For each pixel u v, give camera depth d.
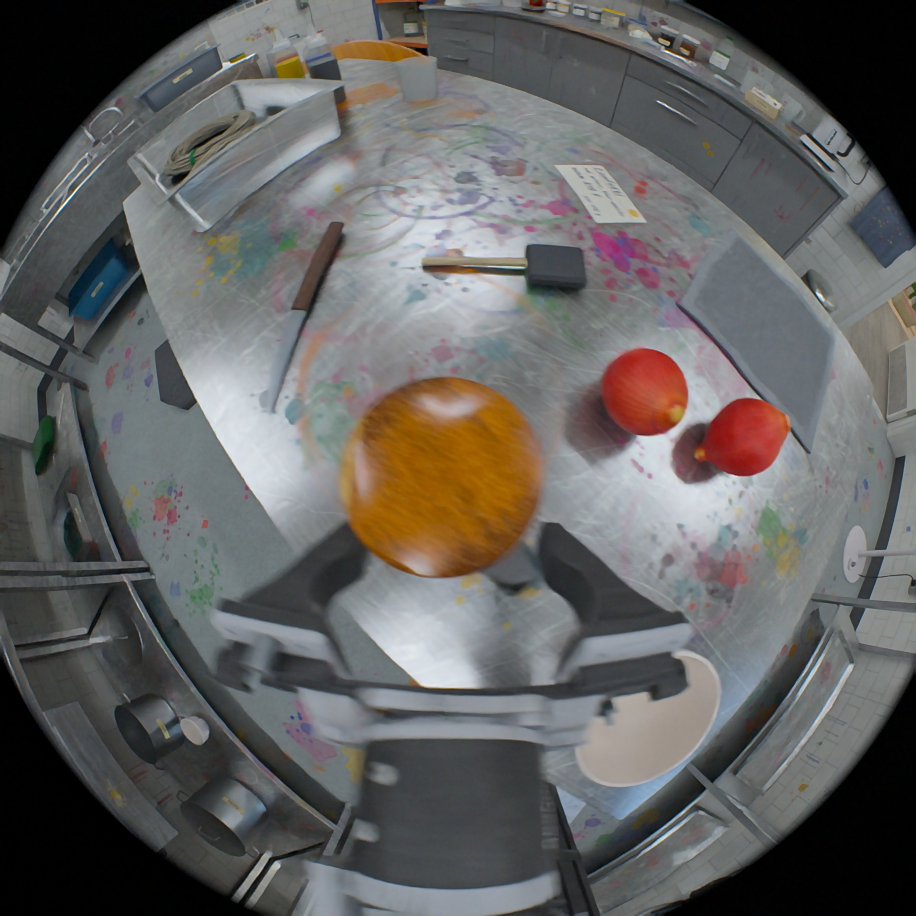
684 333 0.306
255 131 0.274
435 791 0.054
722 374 0.297
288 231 0.346
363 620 0.261
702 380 0.295
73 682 0.625
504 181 0.352
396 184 0.356
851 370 0.298
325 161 0.377
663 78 0.684
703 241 0.335
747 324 0.305
